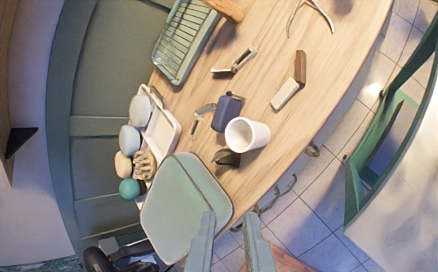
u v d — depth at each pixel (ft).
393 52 1.825
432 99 0.325
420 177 0.378
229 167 1.078
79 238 2.693
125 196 1.565
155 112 1.498
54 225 2.034
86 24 0.973
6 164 0.756
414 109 1.189
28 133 1.047
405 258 0.362
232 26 1.012
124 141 1.628
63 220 2.103
